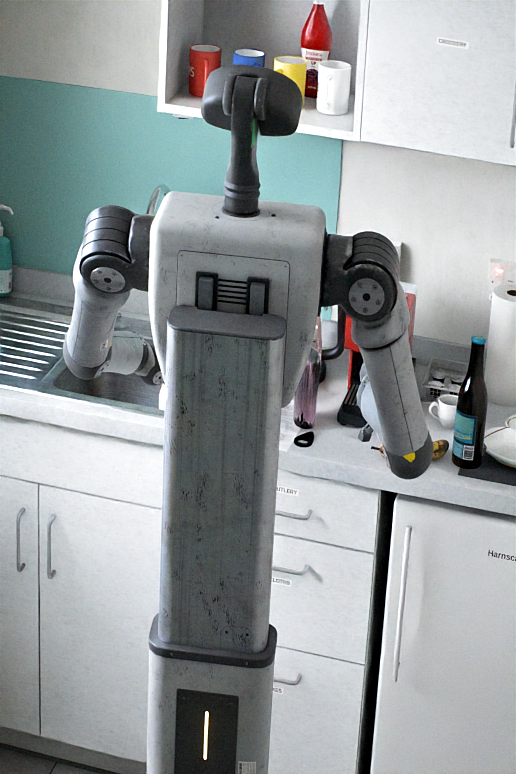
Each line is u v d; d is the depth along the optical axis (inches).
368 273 106.94
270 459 105.04
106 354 120.74
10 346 155.61
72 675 154.84
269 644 110.89
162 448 144.23
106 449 145.72
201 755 112.14
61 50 158.51
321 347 153.34
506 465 141.06
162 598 109.30
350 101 149.78
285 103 105.04
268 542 107.30
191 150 158.31
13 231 166.11
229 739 111.48
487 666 142.84
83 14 156.70
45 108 160.75
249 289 105.54
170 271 105.83
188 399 103.79
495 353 150.90
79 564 150.47
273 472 105.63
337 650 146.41
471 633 142.18
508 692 143.16
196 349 102.57
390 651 144.83
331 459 139.66
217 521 106.58
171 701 110.93
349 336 143.88
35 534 150.65
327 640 146.34
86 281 110.09
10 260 165.60
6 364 152.16
